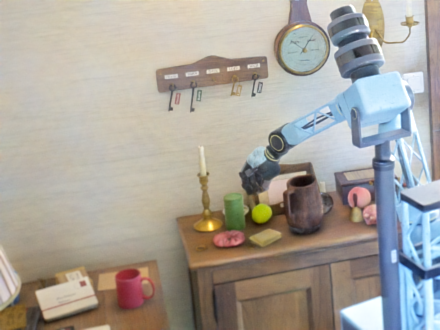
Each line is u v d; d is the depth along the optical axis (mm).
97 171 3110
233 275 2876
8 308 2457
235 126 3215
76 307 2691
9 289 1576
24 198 3059
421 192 2250
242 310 2916
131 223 3175
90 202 3122
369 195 3149
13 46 2960
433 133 3399
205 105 3171
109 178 3125
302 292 2963
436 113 3387
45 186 3071
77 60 3024
